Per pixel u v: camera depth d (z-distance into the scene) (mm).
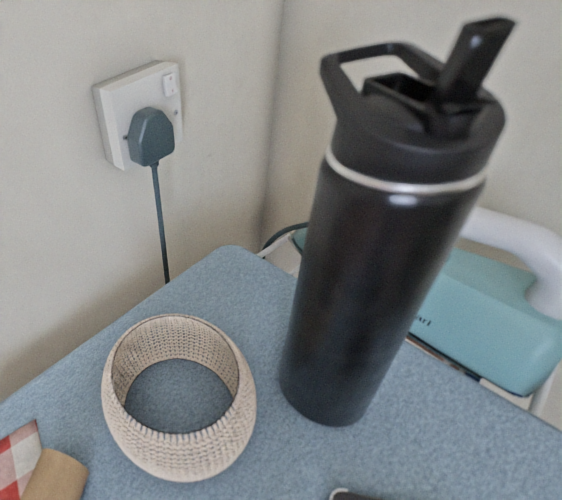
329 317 242
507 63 347
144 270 561
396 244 188
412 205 173
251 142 580
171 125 380
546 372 295
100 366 400
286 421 327
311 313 255
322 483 288
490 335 320
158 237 546
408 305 215
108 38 364
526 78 342
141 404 361
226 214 627
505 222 306
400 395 327
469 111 159
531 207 382
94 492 310
